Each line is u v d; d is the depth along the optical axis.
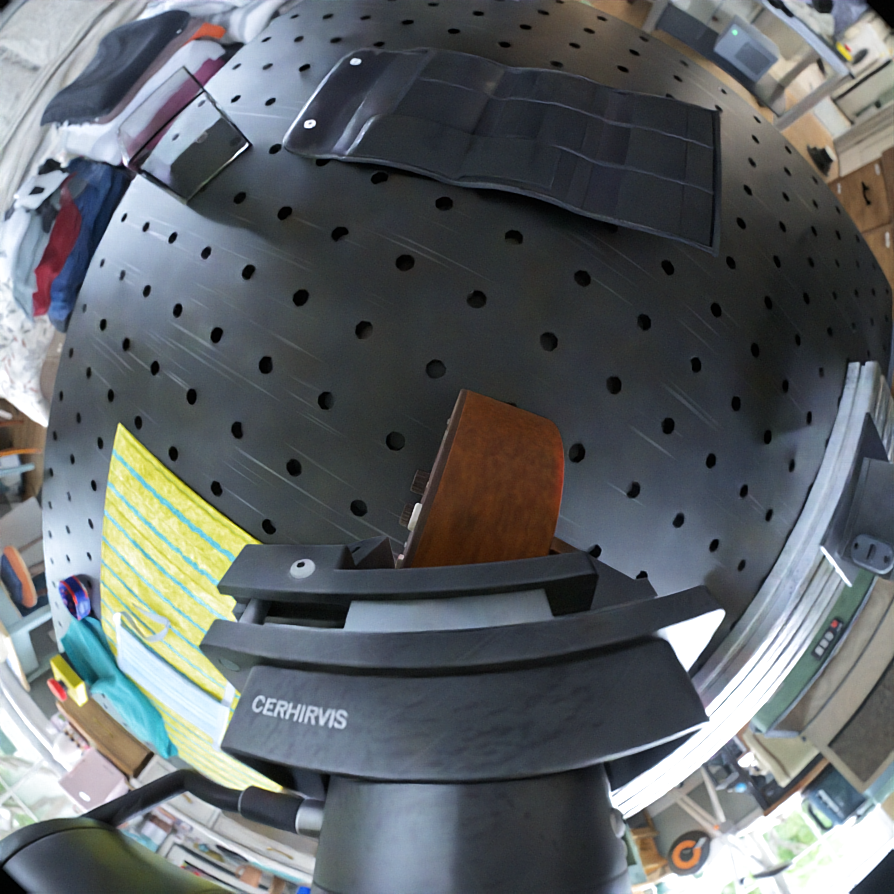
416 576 0.066
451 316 0.199
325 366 0.206
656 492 0.205
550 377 0.200
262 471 0.216
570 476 0.206
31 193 0.167
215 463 0.217
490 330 0.199
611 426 0.202
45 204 0.198
